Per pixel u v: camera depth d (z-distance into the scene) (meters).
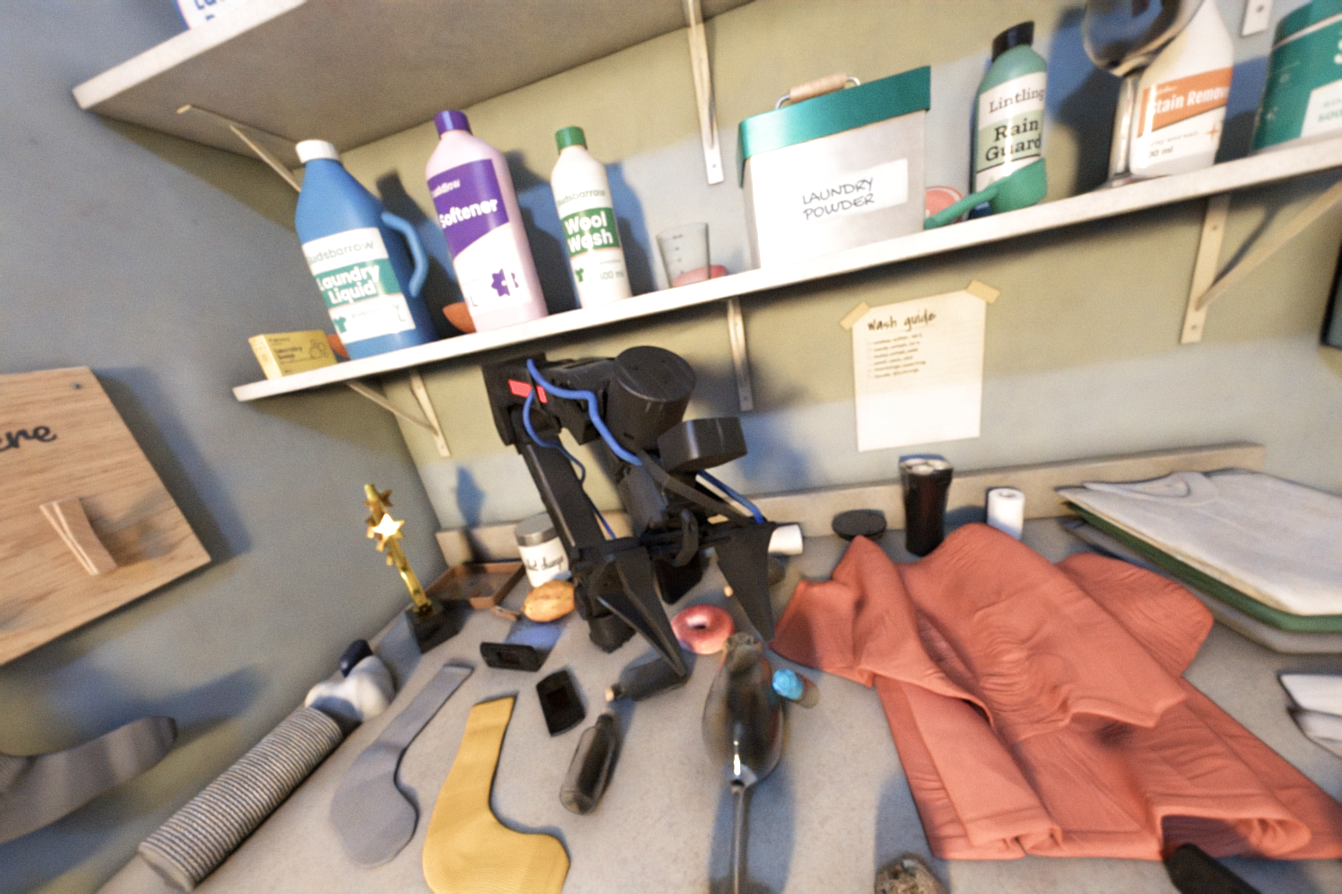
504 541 0.942
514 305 0.587
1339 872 0.294
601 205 0.541
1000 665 0.469
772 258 0.499
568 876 0.380
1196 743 0.336
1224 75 0.417
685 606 0.696
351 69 0.542
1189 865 0.289
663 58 0.614
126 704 0.492
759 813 0.397
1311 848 0.302
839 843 0.364
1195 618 0.465
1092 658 0.418
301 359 0.645
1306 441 0.649
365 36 0.494
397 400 0.895
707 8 0.569
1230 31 0.513
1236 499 0.576
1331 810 0.320
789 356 0.731
